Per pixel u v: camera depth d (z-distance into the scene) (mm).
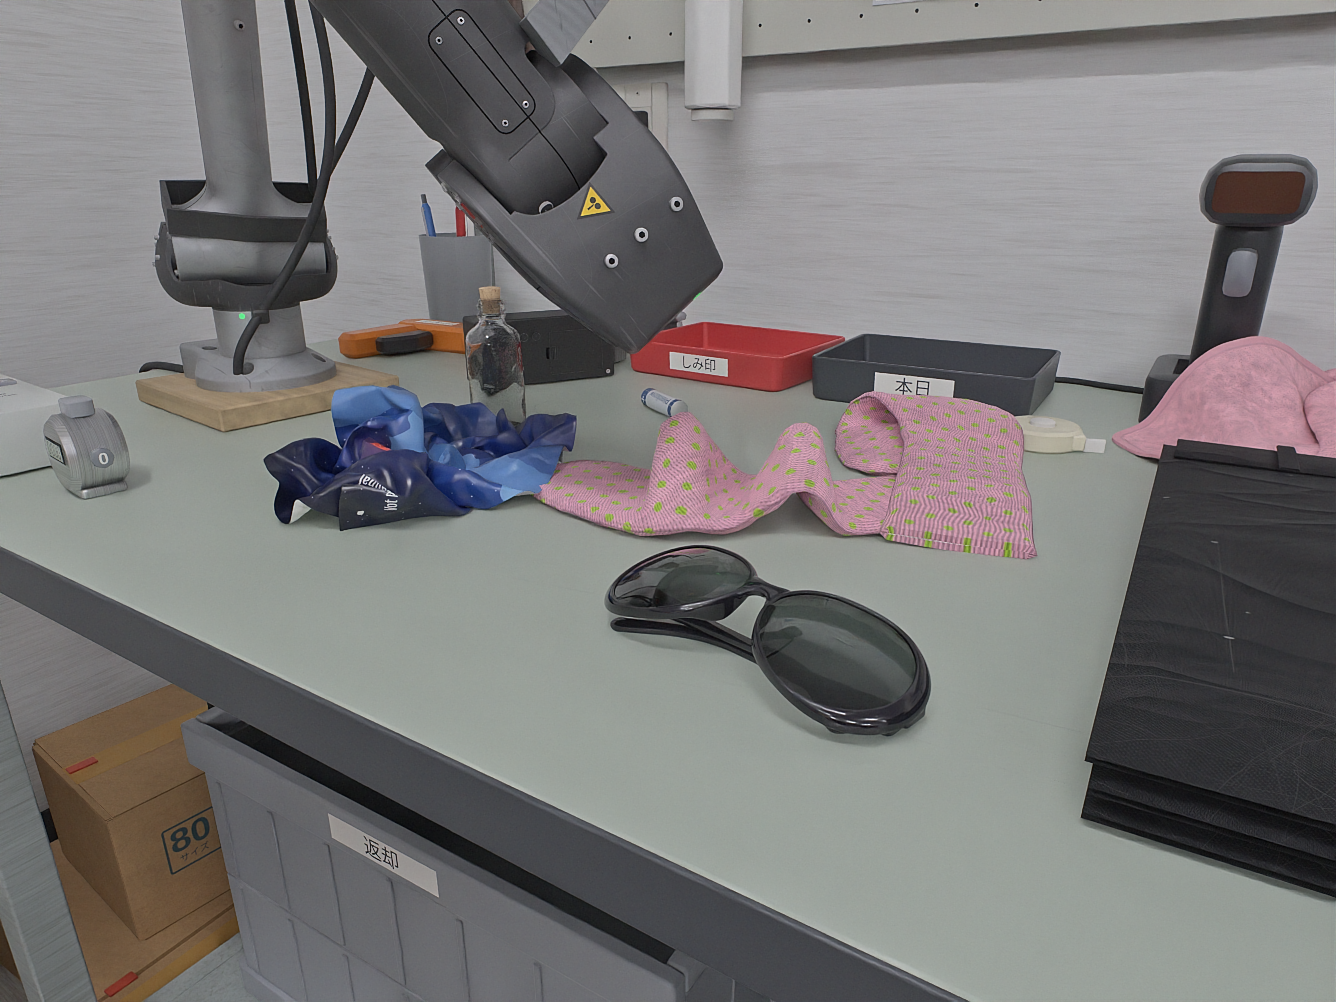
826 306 949
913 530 450
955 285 870
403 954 750
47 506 509
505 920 646
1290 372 632
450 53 368
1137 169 760
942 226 861
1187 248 758
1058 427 612
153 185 1315
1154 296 781
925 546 452
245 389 694
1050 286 824
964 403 628
